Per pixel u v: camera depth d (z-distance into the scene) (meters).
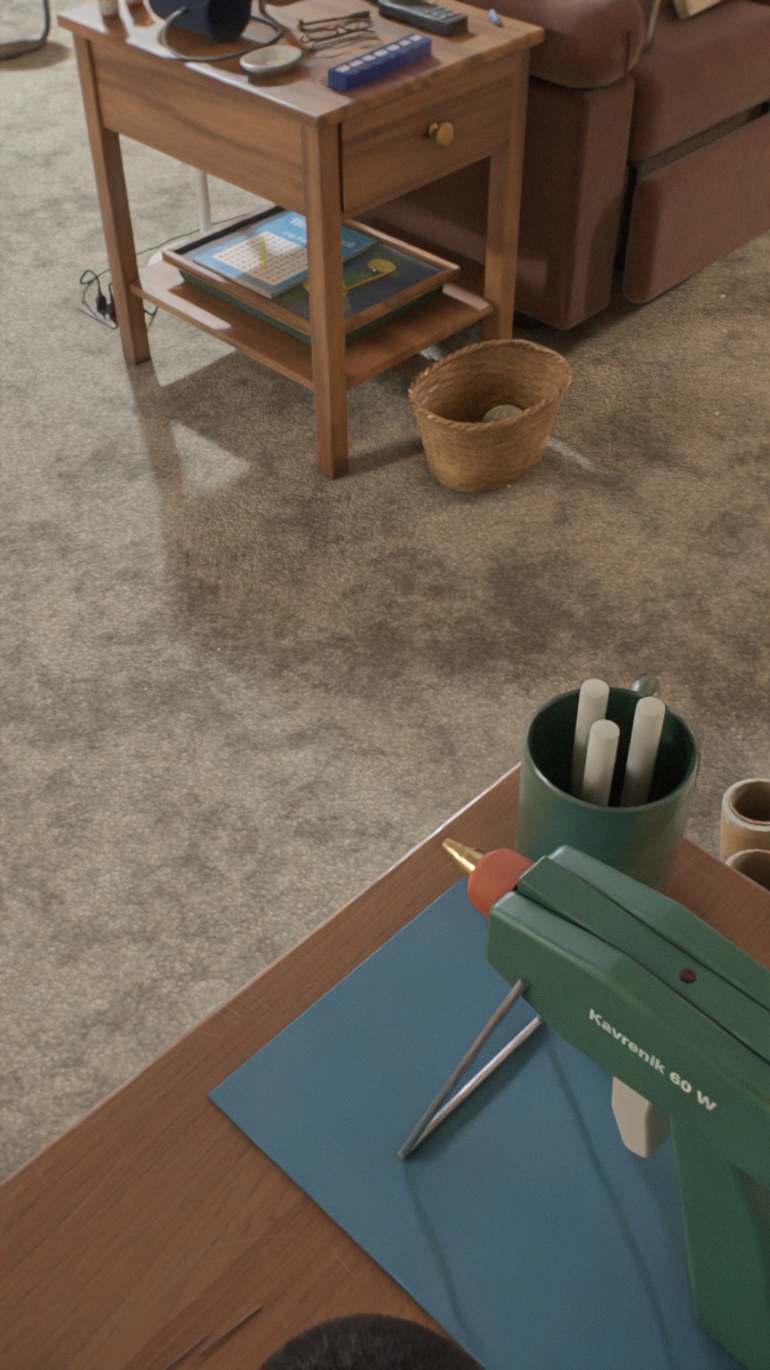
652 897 0.405
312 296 2.086
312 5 2.189
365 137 1.957
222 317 2.372
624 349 2.609
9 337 2.652
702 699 1.912
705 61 2.397
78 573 2.122
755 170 2.597
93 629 2.025
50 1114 1.456
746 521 2.212
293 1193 0.500
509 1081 0.530
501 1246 0.483
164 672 1.956
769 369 2.553
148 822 1.752
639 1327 0.463
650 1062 0.388
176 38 2.081
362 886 1.675
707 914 0.590
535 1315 0.466
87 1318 0.468
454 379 2.325
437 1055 0.538
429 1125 0.513
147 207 3.069
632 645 1.995
